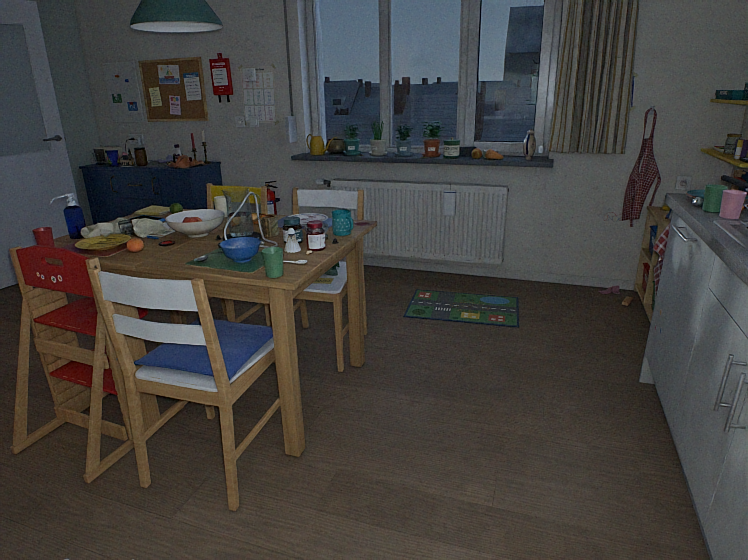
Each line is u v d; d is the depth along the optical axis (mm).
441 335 2852
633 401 2208
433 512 1649
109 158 4029
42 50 3629
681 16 2801
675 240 1988
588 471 1808
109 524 1614
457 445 1964
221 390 1542
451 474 1814
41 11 3797
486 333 2864
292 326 1746
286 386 1801
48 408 2233
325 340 2821
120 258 1866
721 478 1291
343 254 2169
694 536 1522
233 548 1526
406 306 3245
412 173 3647
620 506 1648
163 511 1667
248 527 1603
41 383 2433
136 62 4062
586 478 1775
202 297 1389
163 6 1705
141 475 1756
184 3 1730
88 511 1666
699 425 1501
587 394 2270
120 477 1820
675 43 2857
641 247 3301
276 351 1758
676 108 2971
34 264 1833
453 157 3365
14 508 1675
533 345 2718
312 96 3808
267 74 3735
